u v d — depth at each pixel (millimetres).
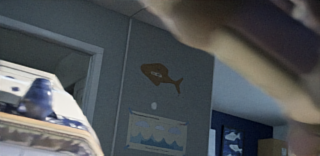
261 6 91
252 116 6088
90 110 2928
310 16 102
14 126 428
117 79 3117
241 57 92
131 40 3259
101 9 3164
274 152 6002
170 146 3258
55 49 4237
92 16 3108
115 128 3006
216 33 91
